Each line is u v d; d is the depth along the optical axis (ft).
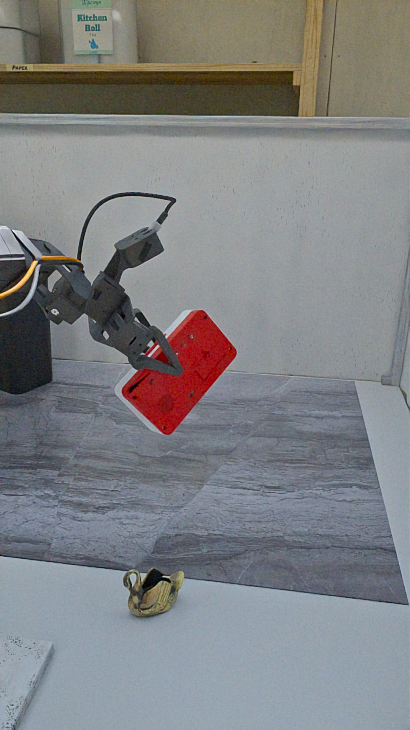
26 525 2.788
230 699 1.951
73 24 5.392
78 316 2.130
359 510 2.940
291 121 3.909
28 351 4.150
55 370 4.629
